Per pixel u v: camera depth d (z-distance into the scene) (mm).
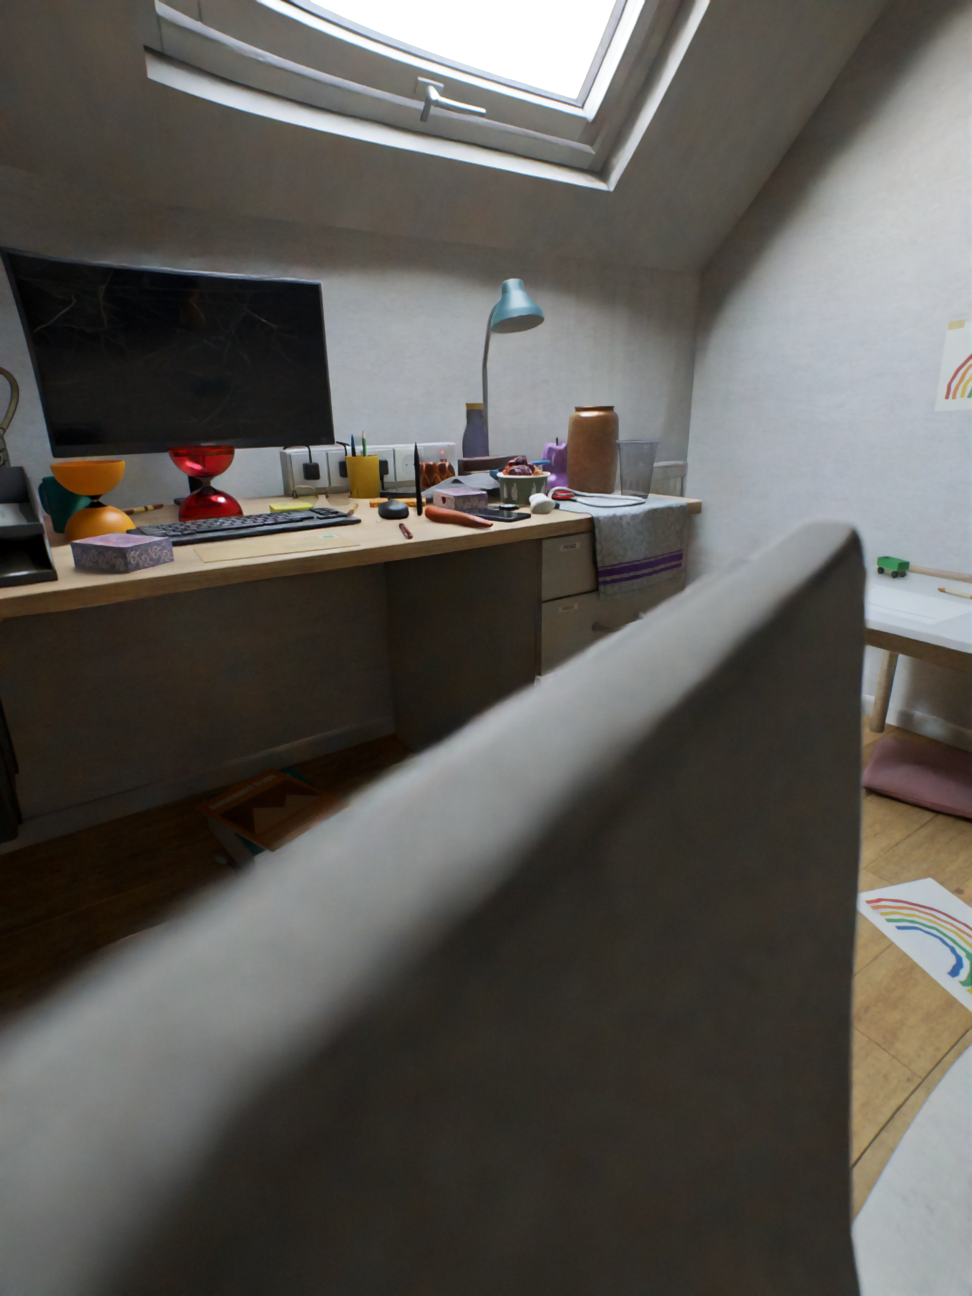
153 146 1336
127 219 1395
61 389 1218
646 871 107
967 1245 868
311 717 1908
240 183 1450
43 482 1189
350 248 1656
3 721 1096
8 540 1119
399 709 1975
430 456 1823
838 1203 291
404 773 139
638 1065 102
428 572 1670
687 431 2487
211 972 65
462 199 1703
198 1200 53
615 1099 96
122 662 1596
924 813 1633
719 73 1719
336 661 1908
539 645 1350
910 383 1866
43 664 1504
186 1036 59
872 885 1397
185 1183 53
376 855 82
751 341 2227
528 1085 79
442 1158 68
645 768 119
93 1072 56
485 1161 73
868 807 1661
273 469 1681
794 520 2223
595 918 96
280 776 1667
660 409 2382
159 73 1280
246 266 1537
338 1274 59
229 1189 54
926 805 1634
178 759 1726
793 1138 234
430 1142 68
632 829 109
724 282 2265
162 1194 51
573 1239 86
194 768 1756
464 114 1555
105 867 1489
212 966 66
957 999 1143
